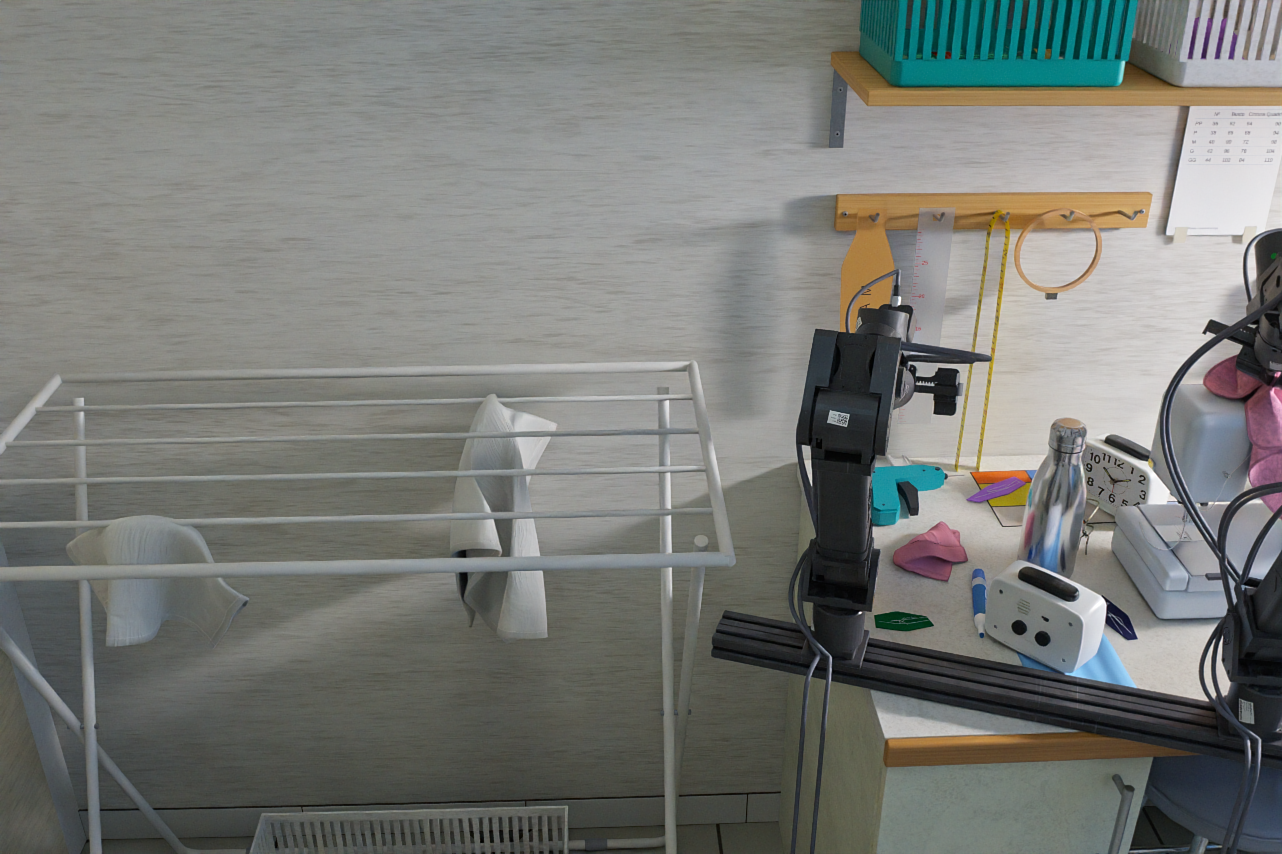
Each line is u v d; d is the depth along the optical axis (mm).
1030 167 1733
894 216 1737
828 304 1814
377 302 1782
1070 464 1549
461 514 1431
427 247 1748
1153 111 1703
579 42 1629
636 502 1954
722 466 1931
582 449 1906
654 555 1349
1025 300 1825
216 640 1502
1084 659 1448
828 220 1756
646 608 2048
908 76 1440
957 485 1858
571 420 1883
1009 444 1936
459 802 2221
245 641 2044
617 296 1794
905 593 1611
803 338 1838
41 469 1881
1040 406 1907
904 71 1437
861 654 1440
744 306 1810
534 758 2185
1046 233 1779
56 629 2017
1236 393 1506
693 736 2178
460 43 1622
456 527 1650
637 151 1699
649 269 1778
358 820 2030
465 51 1627
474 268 1765
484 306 1792
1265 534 1238
